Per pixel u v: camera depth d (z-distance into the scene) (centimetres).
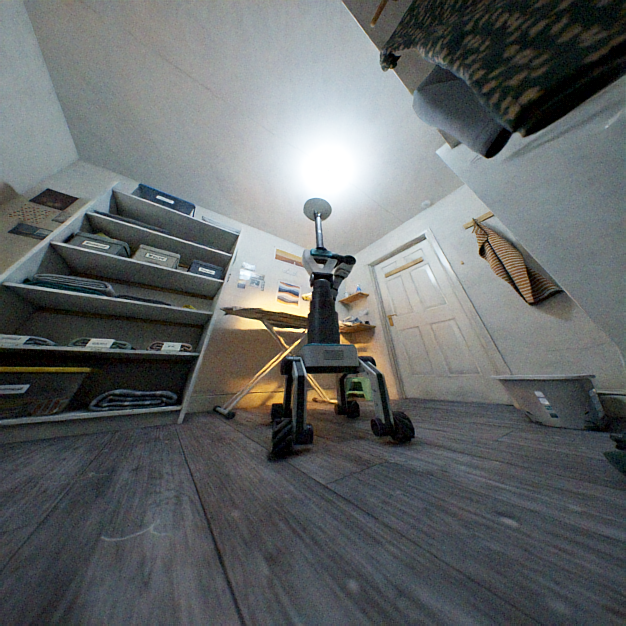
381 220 229.4
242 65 114.1
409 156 163.0
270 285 207.8
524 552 22.2
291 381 97.4
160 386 120.3
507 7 26.5
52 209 133.2
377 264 258.7
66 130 140.0
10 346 75.6
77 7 95.5
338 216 222.5
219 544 24.1
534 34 22.0
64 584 19.7
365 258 270.2
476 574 19.9
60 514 30.1
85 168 158.8
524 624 15.8
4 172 114.4
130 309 113.6
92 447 60.7
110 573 20.7
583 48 17.7
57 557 22.7
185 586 19.3
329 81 120.9
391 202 205.9
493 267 137.8
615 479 37.0
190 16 98.4
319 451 53.8
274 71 116.5
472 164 99.5
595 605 17.0
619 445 38.4
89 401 101.0
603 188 60.9
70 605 17.8
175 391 123.1
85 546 24.2
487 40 27.6
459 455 49.4
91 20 99.0
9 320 93.0
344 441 61.8
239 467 45.0
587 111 70.2
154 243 139.0
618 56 16.4
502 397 125.2
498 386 128.3
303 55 111.0
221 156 160.4
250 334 169.0
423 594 18.2
